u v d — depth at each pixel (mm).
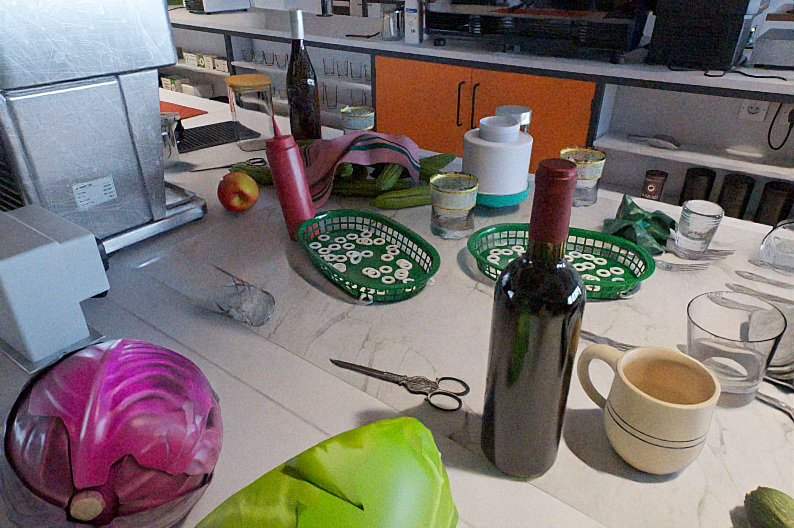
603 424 598
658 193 2400
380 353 703
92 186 873
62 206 847
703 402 491
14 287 646
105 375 426
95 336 734
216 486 535
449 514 382
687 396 557
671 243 953
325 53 3406
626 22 2224
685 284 840
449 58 2681
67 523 406
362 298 801
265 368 681
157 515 430
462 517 503
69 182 845
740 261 898
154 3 862
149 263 907
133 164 914
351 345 717
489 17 2748
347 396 637
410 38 2852
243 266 896
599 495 522
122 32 837
